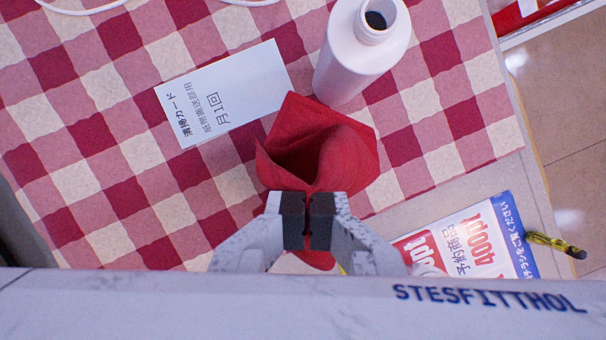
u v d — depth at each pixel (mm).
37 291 51
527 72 1082
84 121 289
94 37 278
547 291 51
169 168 299
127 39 277
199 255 315
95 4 273
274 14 279
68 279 54
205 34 280
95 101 287
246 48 284
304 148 288
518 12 485
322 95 259
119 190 300
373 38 137
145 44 278
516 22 488
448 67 293
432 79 294
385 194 308
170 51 281
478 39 290
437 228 320
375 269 64
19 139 282
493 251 326
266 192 306
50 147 287
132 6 275
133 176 300
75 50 280
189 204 305
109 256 304
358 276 55
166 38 278
